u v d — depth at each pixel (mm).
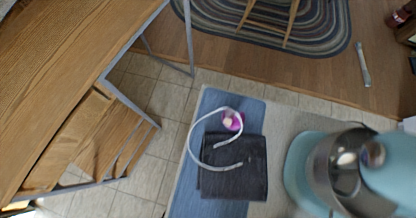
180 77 1606
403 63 1736
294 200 463
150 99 1535
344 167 455
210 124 543
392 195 217
